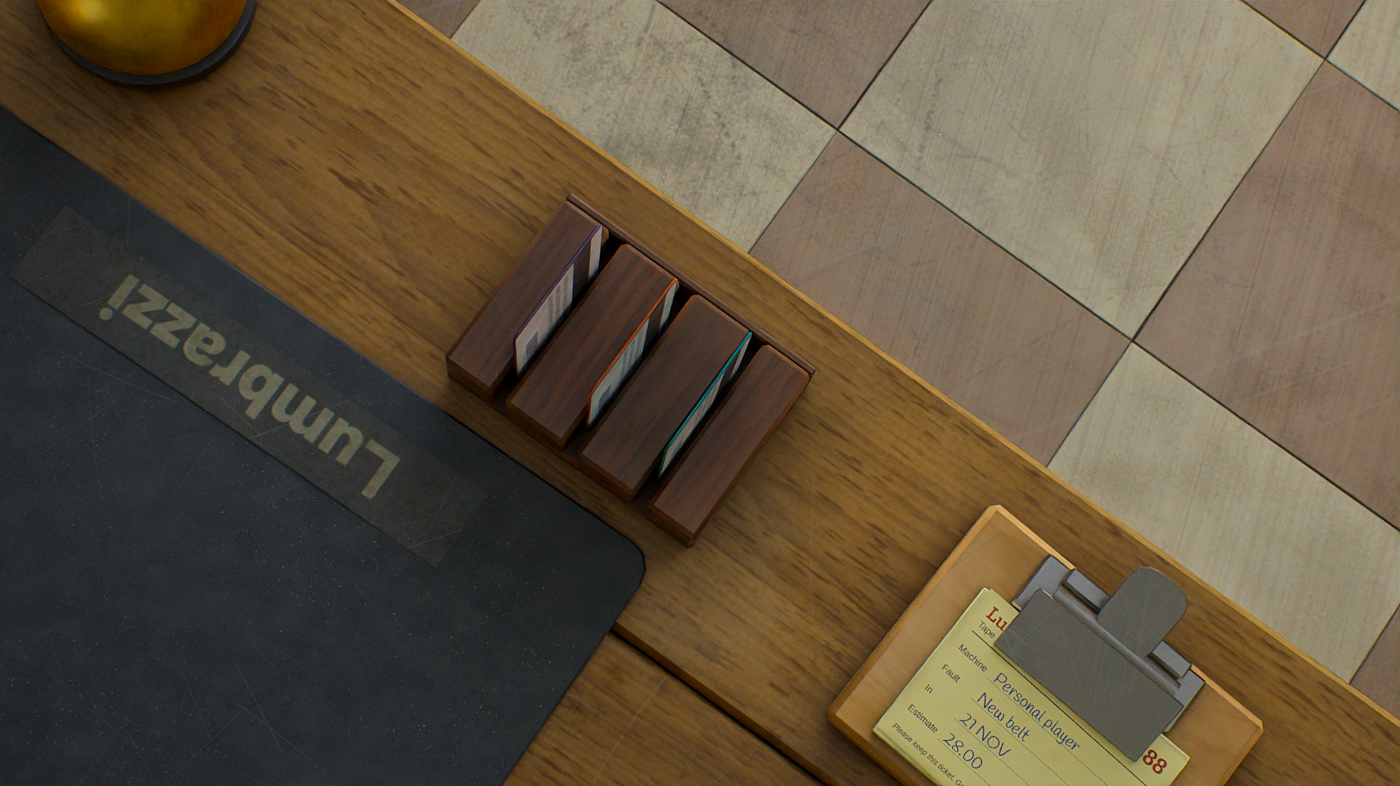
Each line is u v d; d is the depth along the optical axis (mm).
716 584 945
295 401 938
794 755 938
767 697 939
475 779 920
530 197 965
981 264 1969
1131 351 1969
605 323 925
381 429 940
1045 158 1991
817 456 959
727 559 947
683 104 1966
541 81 1957
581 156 970
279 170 956
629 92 1963
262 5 968
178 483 928
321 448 936
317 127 961
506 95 972
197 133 956
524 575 936
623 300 927
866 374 967
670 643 939
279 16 968
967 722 928
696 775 932
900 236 1966
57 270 938
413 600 930
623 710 933
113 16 915
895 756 927
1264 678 962
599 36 1969
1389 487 1971
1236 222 1998
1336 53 2034
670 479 917
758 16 1986
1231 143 2010
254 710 916
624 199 969
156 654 916
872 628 949
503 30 1962
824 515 955
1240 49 2025
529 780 925
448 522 936
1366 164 2019
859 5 1997
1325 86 2027
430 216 960
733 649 941
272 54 965
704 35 1982
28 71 953
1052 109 1999
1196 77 2017
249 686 918
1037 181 1986
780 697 940
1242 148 2010
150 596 920
